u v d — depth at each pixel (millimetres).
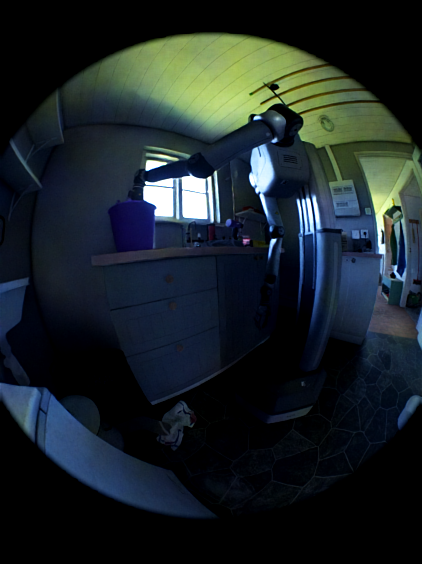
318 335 440
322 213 382
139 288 472
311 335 468
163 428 381
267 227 1790
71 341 604
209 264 654
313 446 167
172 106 527
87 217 648
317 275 450
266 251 891
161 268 519
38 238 411
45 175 306
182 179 1151
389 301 1032
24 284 198
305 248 531
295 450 191
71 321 620
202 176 371
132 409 486
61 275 571
